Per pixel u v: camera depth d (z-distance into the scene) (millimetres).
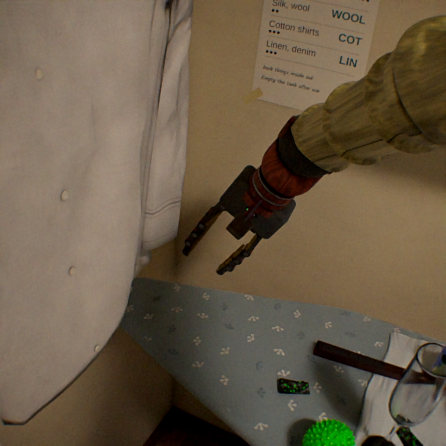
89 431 970
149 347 708
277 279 1016
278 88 803
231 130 892
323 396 646
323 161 443
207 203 1006
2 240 342
